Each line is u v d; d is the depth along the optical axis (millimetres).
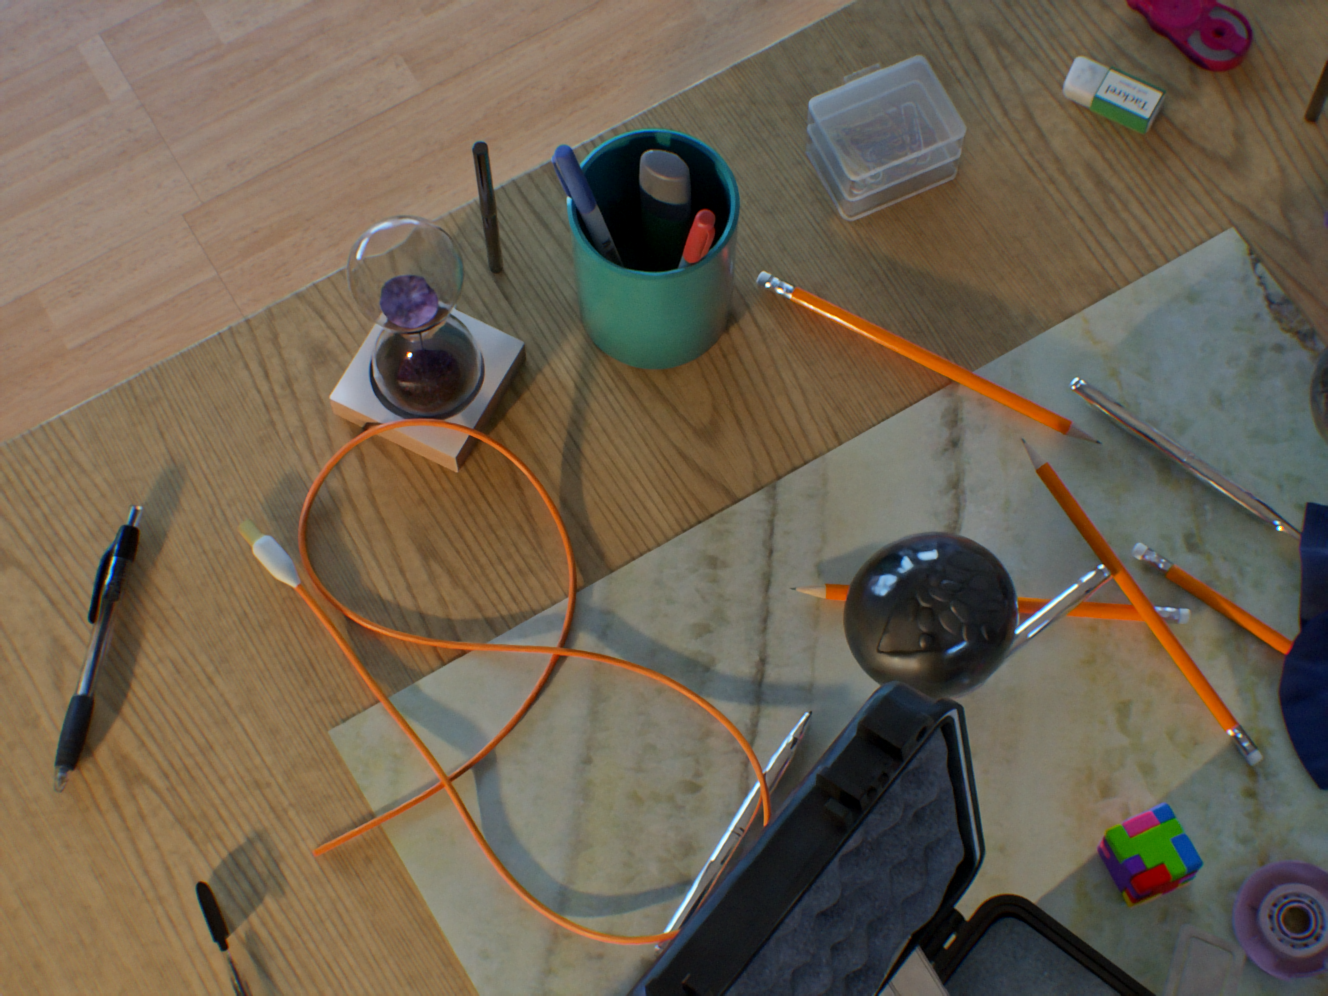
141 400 1291
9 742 1224
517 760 1217
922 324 1304
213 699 1232
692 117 1350
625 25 2240
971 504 1265
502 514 1266
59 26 2244
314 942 1187
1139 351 1295
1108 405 1271
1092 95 1340
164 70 2226
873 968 1088
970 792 1055
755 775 1214
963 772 1032
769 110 1351
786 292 1303
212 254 2159
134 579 1255
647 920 1188
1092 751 1217
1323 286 1310
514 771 1215
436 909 1191
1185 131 1344
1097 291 1310
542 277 1315
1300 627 1236
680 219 1235
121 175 2188
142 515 1267
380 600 1250
